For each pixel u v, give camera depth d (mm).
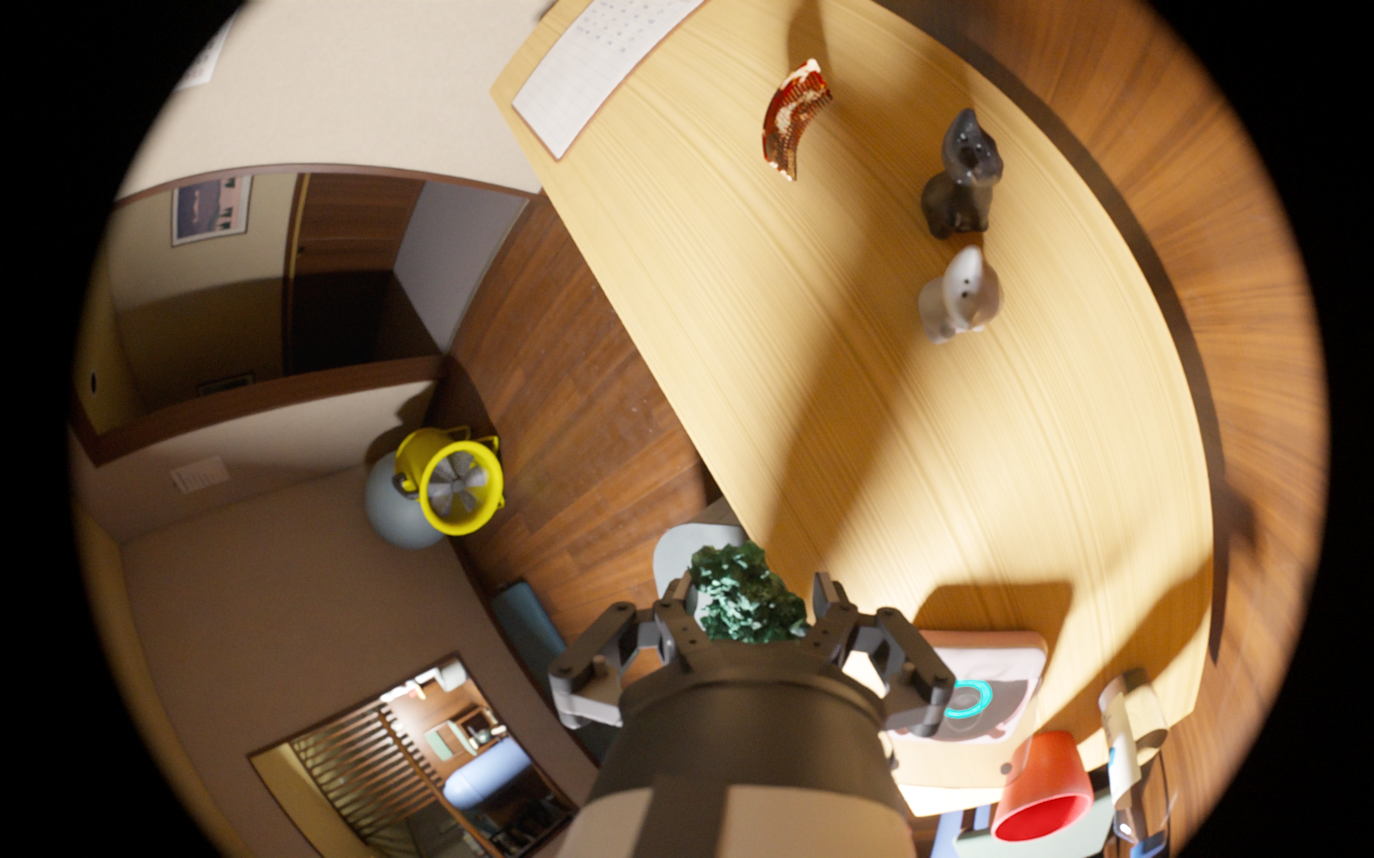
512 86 389
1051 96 123
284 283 1395
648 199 320
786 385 295
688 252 312
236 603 836
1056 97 118
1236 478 85
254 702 658
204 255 669
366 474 1801
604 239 355
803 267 267
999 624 232
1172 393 128
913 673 104
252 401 848
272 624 977
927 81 172
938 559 256
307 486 1462
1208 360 103
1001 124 155
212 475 786
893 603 281
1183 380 119
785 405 299
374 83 386
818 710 67
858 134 216
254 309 1302
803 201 253
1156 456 144
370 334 2433
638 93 296
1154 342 132
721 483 344
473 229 1412
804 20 195
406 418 1767
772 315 288
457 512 1386
